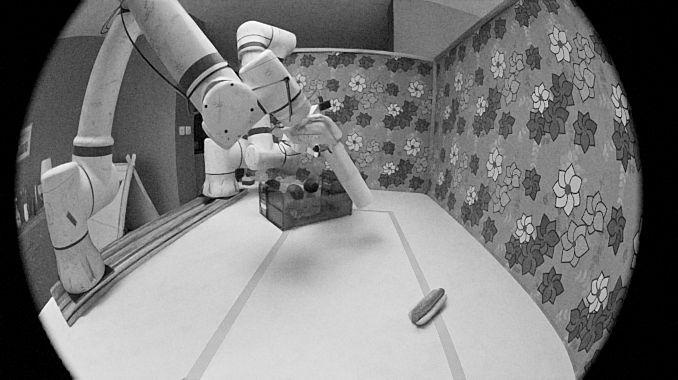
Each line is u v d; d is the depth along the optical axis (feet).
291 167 3.231
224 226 2.801
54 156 3.044
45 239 2.044
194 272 1.779
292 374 0.986
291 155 2.892
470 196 2.985
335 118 4.860
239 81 1.221
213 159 3.379
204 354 1.002
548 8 0.637
